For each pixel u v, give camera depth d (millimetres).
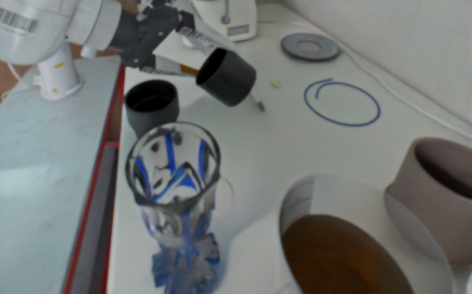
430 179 250
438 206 247
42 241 431
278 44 739
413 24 539
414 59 545
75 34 334
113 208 882
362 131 442
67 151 595
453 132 433
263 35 795
